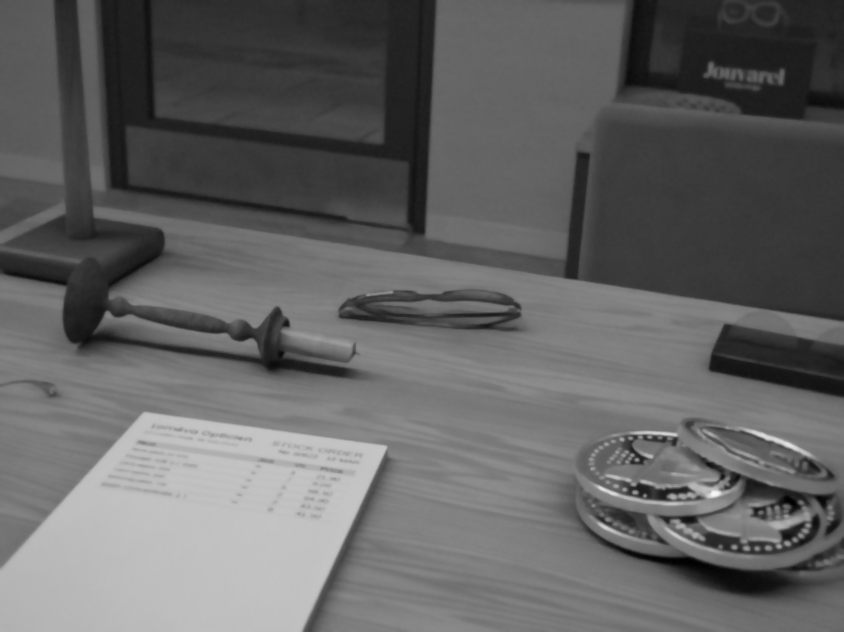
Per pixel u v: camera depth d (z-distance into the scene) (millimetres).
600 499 581
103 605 508
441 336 817
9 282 875
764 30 2693
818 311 1252
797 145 1190
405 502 613
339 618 520
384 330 822
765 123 1196
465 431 689
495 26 3024
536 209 3173
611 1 2908
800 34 2665
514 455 665
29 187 3601
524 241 3206
